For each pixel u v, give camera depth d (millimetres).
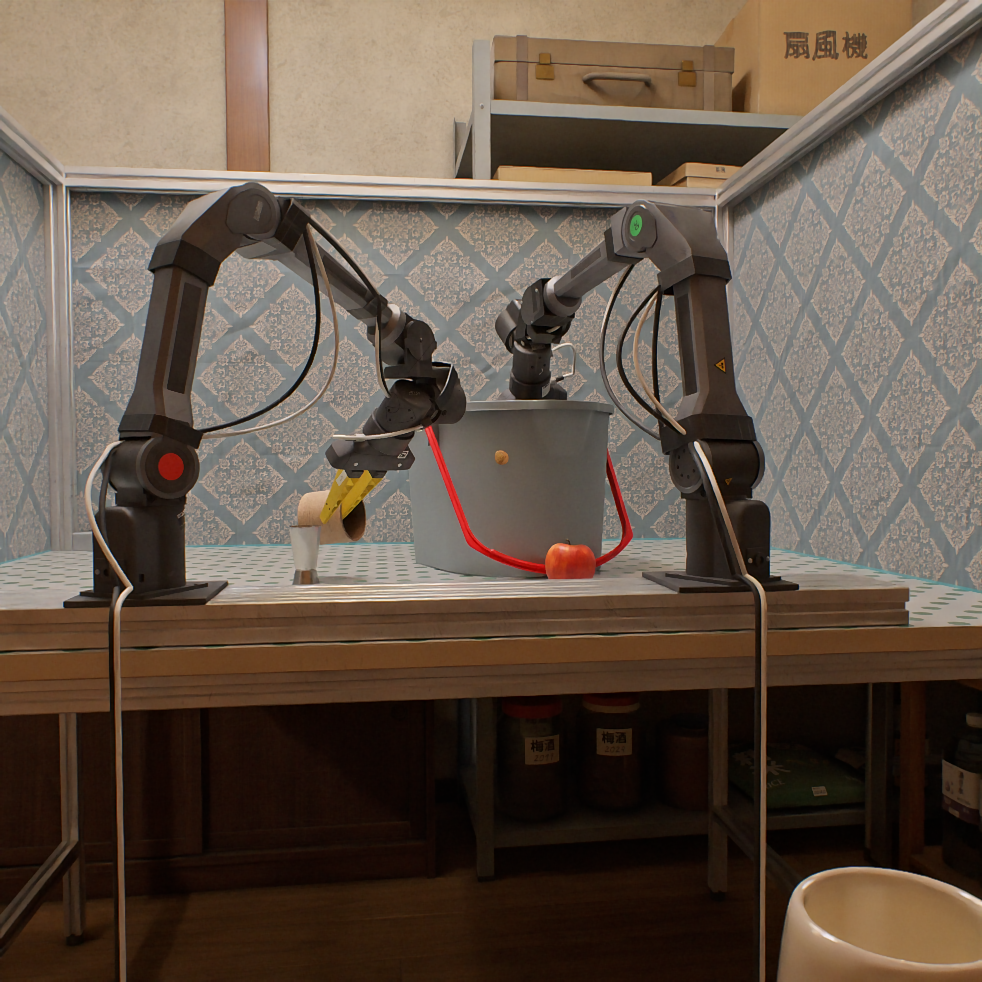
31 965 1728
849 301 1456
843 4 2157
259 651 830
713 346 944
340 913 1923
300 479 1867
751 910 1927
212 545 1849
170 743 2002
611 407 1384
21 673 804
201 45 2405
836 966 237
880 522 1372
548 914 1914
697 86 2133
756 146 2231
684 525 1974
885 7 2167
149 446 838
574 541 1344
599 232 1929
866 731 2157
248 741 2042
